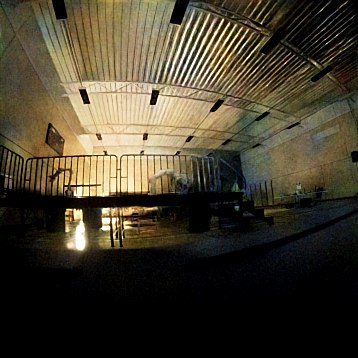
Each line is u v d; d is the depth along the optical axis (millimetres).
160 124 12910
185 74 7533
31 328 413
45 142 5856
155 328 569
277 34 3729
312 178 10661
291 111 10545
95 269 1324
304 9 3078
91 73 6507
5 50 2286
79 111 9461
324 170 9567
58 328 471
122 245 2422
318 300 534
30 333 381
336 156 8507
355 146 7027
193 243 2440
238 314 617
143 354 407
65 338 422
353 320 313
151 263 1560
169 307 749
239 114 11577
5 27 1890
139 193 3624
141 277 1191
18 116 3734
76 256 1705
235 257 1478
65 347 373
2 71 2485
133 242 2759
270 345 377
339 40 3690
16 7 1797
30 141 4675
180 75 7595
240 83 8151
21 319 444
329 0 2297
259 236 2357
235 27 4569
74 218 9730
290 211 6170
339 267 757
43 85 4895
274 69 6649
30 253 1572
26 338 345
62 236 3208
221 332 510
